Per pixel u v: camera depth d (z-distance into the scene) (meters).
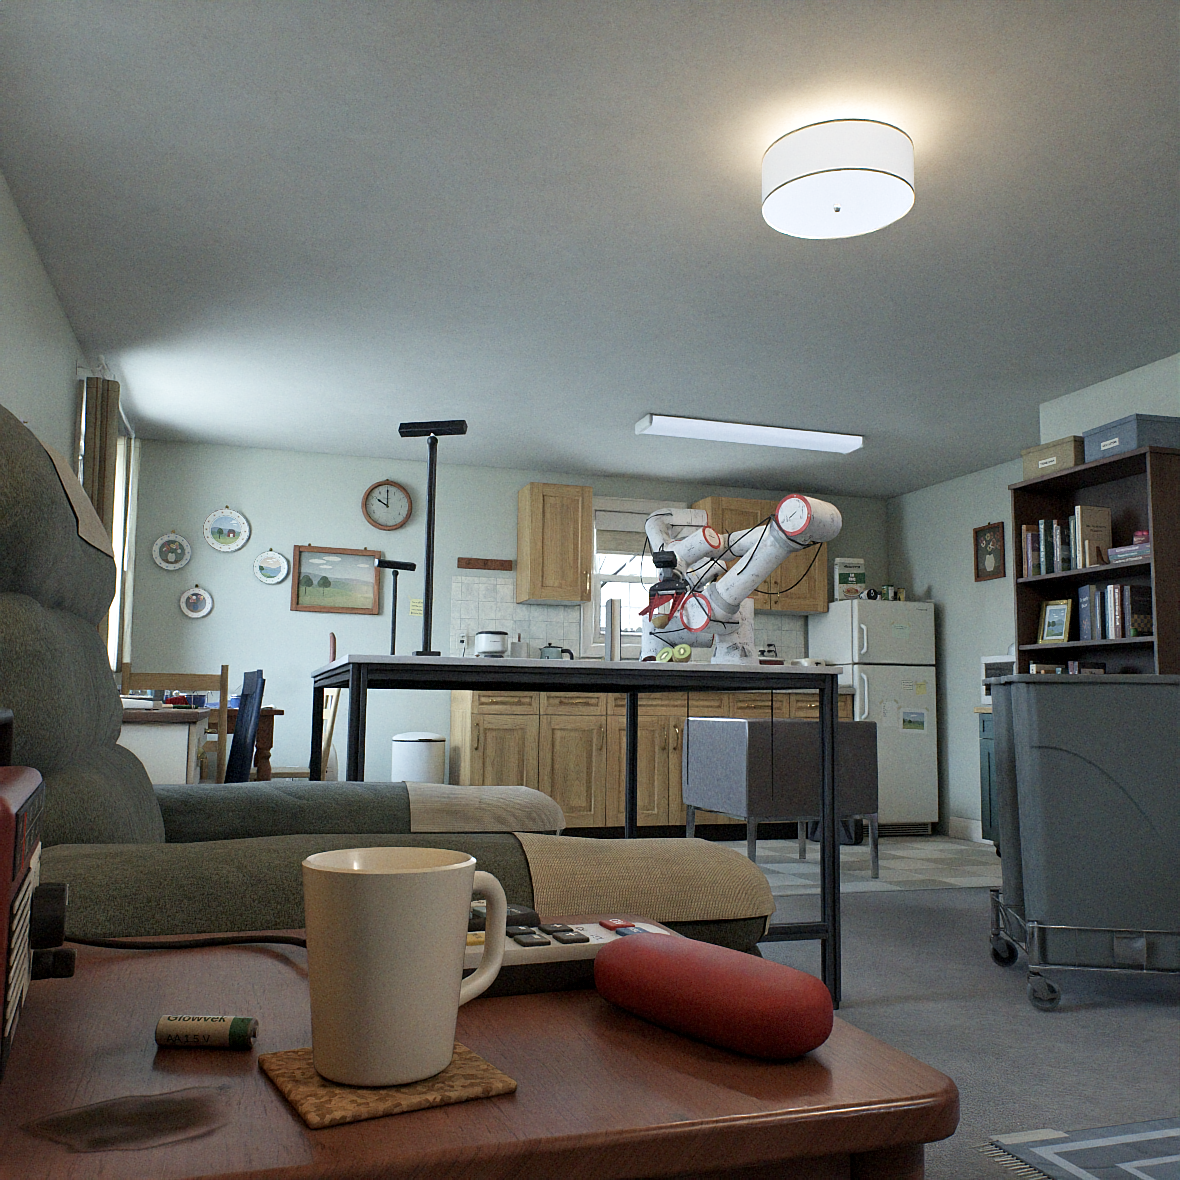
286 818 1.604
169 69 2.517
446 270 3.660
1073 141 2.782
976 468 6.537
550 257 3.543
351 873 0.477
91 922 0.855
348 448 6.232
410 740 5.963
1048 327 4.128
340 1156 0.418
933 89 2.558
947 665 6.810
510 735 5.934
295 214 3.255
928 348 4.385
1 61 2.494
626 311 4.018
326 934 0.483
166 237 3.428
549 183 3.042
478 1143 0.432
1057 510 4.943
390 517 6.427
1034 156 2.860
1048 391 4.951
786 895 4.495
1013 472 6.302
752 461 6.429
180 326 4.241
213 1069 0.515
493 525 6.640
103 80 2.565
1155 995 2.985
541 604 6.679
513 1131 0.445
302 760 6.157
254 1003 0.629
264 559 6.187
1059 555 4.626
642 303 3.937
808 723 4.940
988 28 2.327
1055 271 3.604
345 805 1.640
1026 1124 2.039
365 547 6.381
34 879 0.600
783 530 3.002
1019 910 3.122
